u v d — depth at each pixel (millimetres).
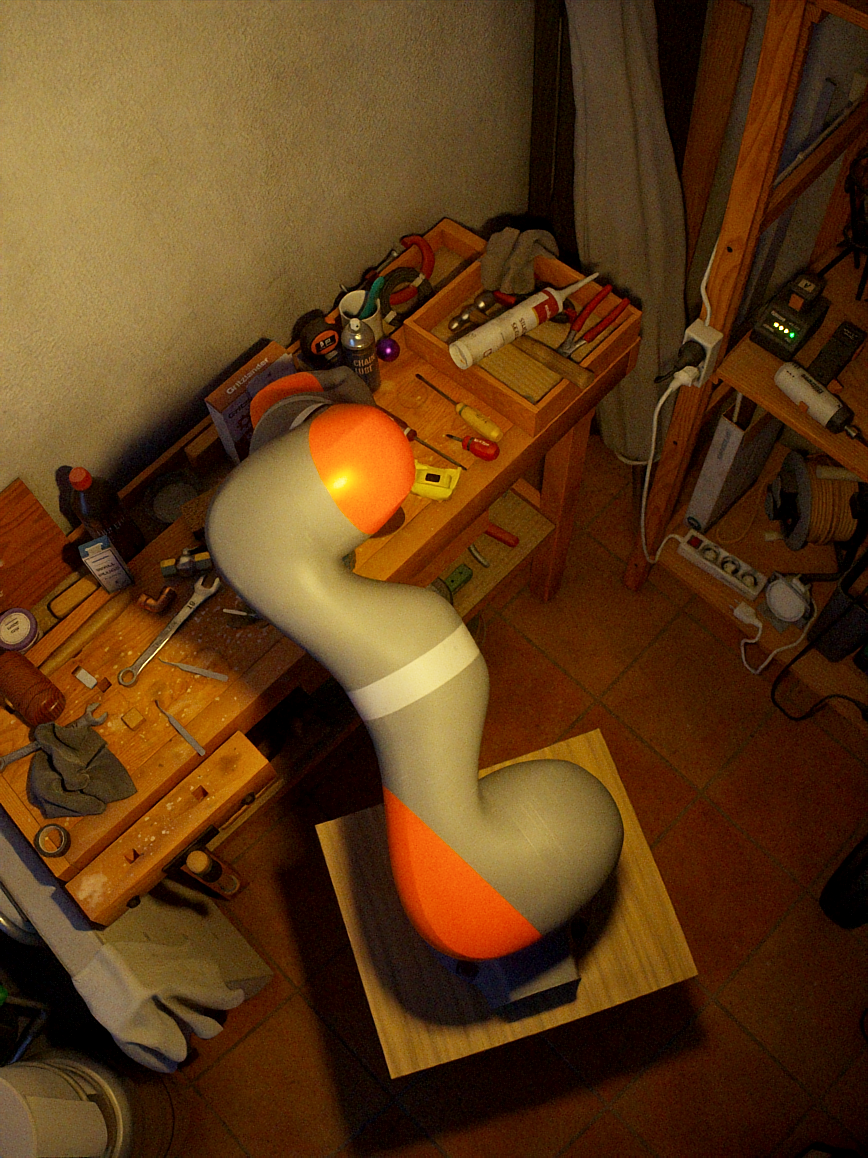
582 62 1542
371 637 907
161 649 1590
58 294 1388
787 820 1991
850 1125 1697
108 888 1446
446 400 1651
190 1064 2110
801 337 1436
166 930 1812
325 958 2137
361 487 892
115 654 1606
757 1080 1791
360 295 1724
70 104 1180
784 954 1880
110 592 1651
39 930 1579
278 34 1307
